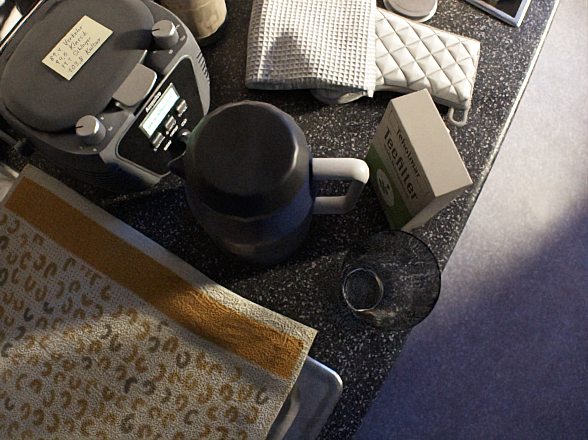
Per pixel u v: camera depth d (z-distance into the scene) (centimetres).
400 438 132.1
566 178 154.7
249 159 31.8
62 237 49.3
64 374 46.0
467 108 53.2
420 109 38.1
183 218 50.7
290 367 46.2
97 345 47.0
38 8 43.4
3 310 47.5
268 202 31.8
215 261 49.6
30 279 48.5
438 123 37.8
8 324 47.2
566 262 146.9
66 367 46.2
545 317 142.1
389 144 42.2
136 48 40.8
